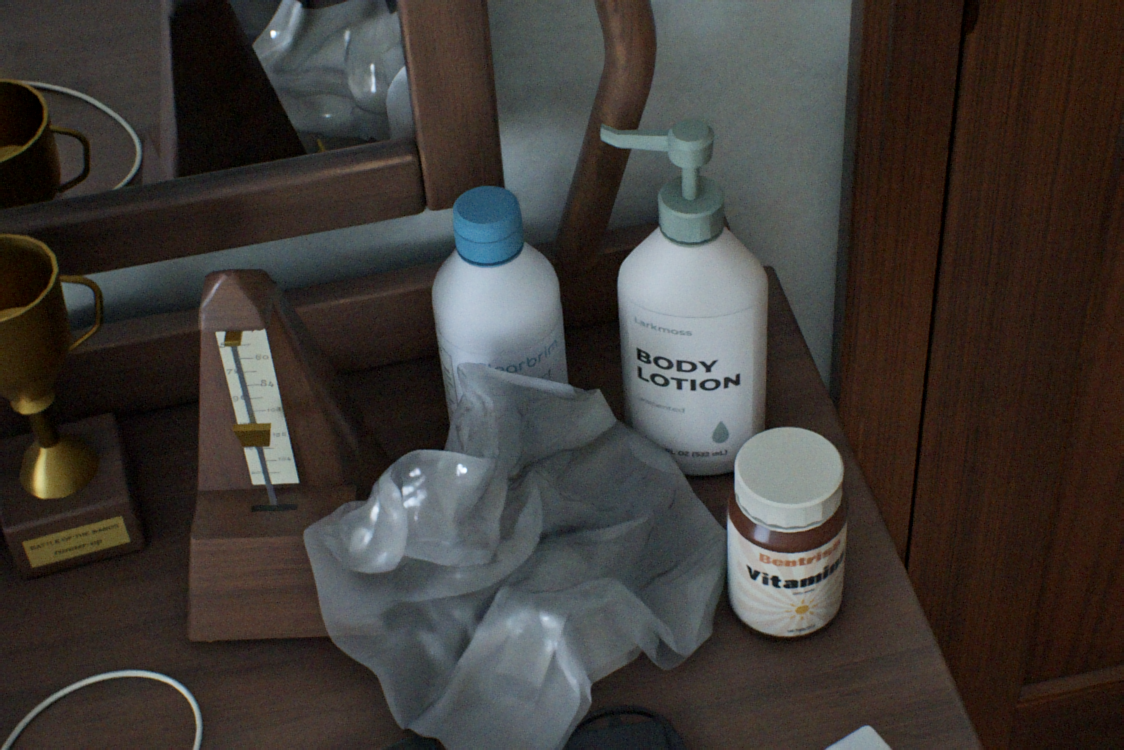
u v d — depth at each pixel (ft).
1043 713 5.632
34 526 3.435
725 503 3.561
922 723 3.205
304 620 3.349
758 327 3.369
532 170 3.803
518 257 3.284
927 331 4.309
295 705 3.302
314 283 3.886
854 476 3.589
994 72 3.891
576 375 3.813
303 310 3.710
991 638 5.302
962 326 4.396
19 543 3.452
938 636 5.241
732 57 3.715
